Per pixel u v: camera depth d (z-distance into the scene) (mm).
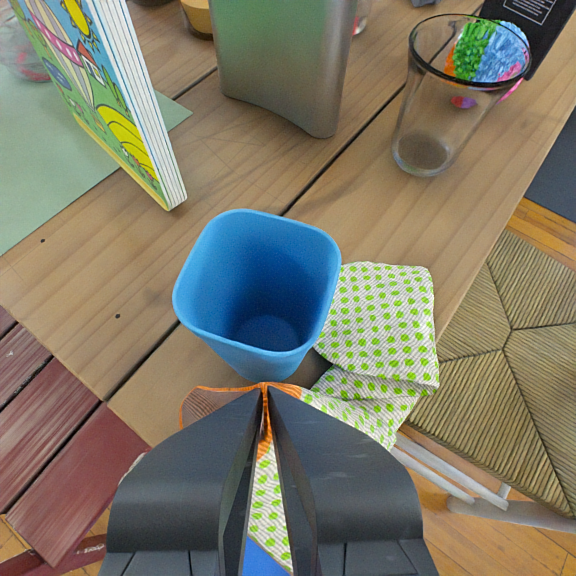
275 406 115
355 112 345
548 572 798
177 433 89
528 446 495
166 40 394
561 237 1198
